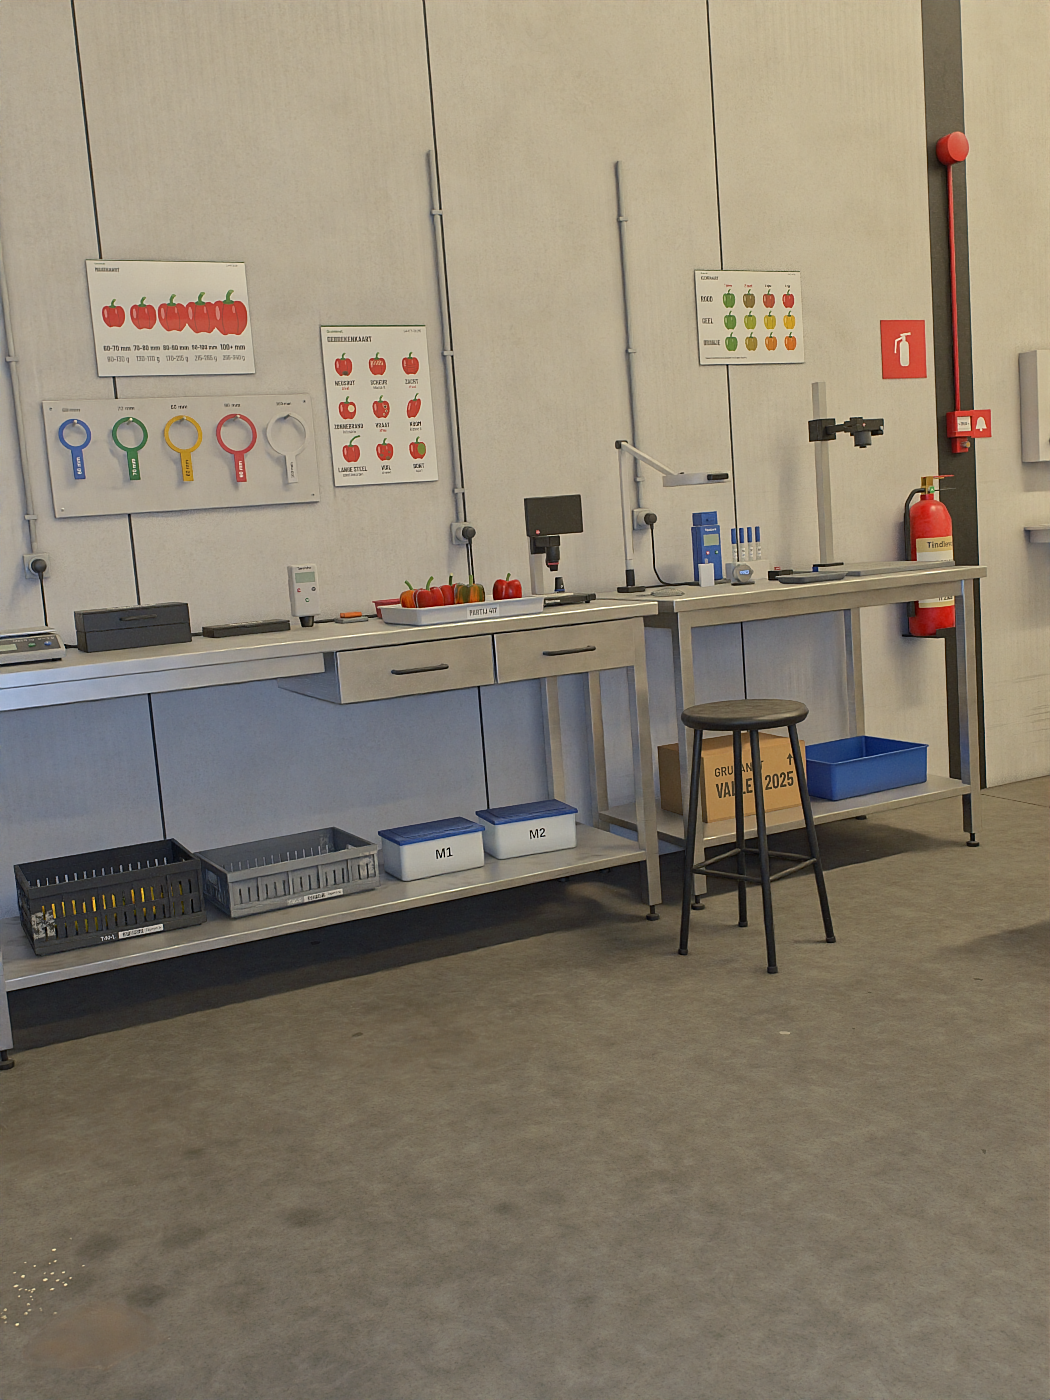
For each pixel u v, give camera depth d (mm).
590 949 3529
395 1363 1831
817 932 3527
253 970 3567
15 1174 2483
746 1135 2417
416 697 4022
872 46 4579
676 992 3164
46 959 3122
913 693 4884
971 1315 1840
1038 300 5006
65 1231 2258
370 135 3825
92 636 3322
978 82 4798
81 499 3542
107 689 3040
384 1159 2431
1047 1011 2881
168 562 3667
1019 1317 1827
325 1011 3216
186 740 3727
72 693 3007
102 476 3561
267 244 3720
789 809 4078
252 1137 2562
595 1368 1787
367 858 3498
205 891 3533
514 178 4032
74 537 3554
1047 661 5171
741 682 4543
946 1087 2550
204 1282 2069
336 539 3873
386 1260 2092
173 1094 2793
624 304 4231
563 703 4245
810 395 4577
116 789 3653
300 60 3721
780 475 4548
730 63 4335
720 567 4264
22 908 3350
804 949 3400
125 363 3571
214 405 3677
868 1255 2005
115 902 3212
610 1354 1814
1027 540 5076
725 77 4331
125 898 3221
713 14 4293
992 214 4874
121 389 3578
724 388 4421
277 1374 1826
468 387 4019
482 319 4022
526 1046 2906
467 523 4033
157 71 3556
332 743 3916
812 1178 2245
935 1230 2059
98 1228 2260
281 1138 2548
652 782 3697
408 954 3603
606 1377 1767
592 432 4216
